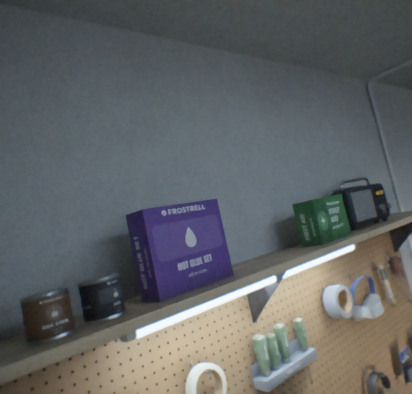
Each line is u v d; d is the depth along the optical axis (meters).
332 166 1.591
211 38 1.193
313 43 1.395
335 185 1.574
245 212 1.194
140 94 1.029
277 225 1.281
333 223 1.188
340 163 1.639
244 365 1.030
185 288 0.789
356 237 1.156
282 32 1.256
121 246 0.898
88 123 0.911
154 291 0.753
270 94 1.416
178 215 0.818
